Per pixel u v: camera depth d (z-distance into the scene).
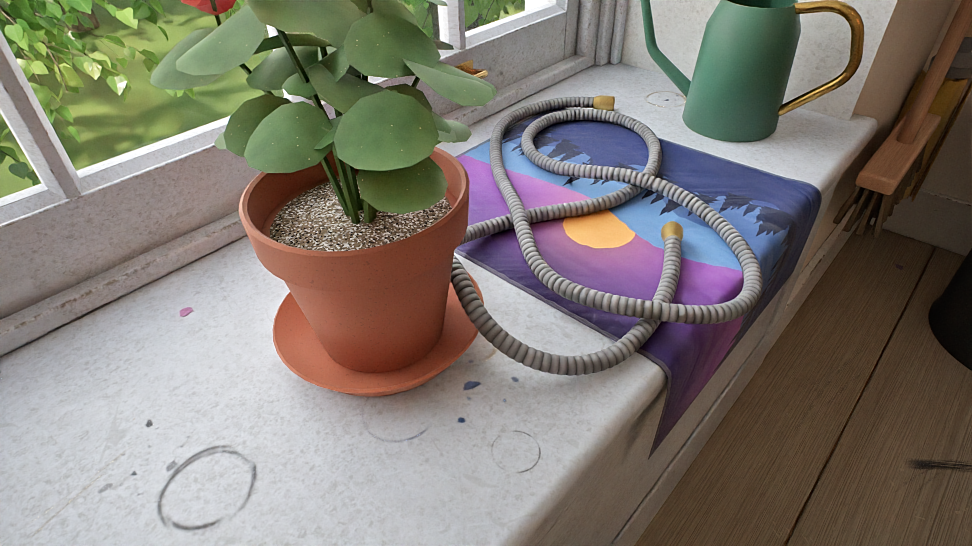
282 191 0.418
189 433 0.397
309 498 0.358
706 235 0.560
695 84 0.714
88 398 0.423
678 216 0.587
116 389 0.429
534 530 0.348
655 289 0.501
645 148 0.701
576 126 0.752
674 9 0.830
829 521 0.805
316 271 0.335
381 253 0.330
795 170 0.654
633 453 0.562
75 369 0.445
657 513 0.820
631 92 0.836
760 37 0.636
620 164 0.672
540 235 0.566
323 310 0.376
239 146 0.331
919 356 1.035
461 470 0.371
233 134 0.337
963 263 1.038
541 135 0.734
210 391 0.425
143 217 0.517
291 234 0.384
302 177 0.430
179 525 0.346
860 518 0.807
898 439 0.904
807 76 0.757
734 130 0.700
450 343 0.451
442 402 0.413
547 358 0.415
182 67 0.259
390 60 0.285
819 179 0.638
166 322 0.483
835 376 1.004
